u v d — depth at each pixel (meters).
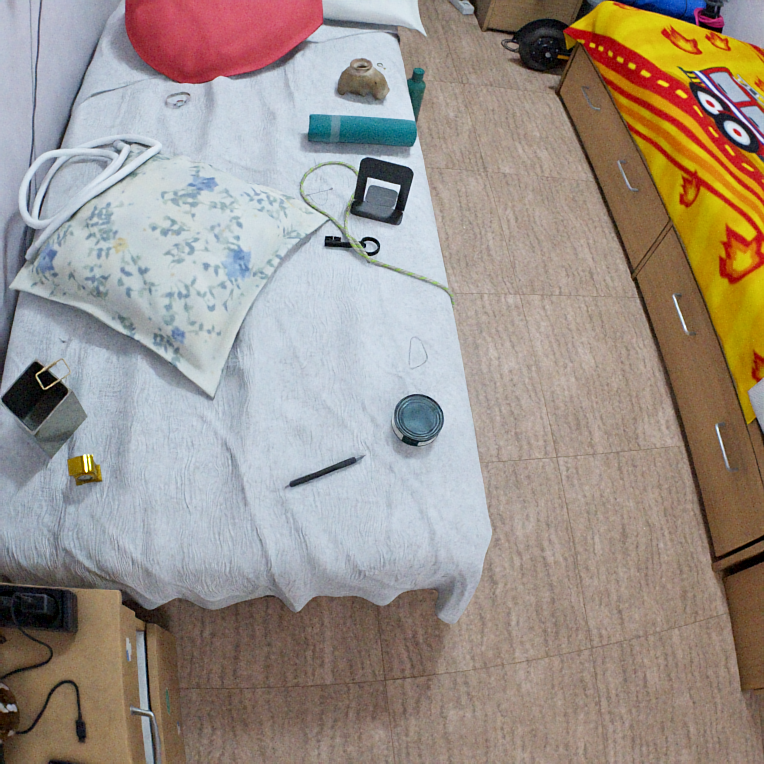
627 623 1.444
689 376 1.684
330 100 1.503
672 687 1.372
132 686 0.789
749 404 1.406
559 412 1.702
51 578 0.929
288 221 1.218
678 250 1.710
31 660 0.686
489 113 2.269
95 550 0.926
